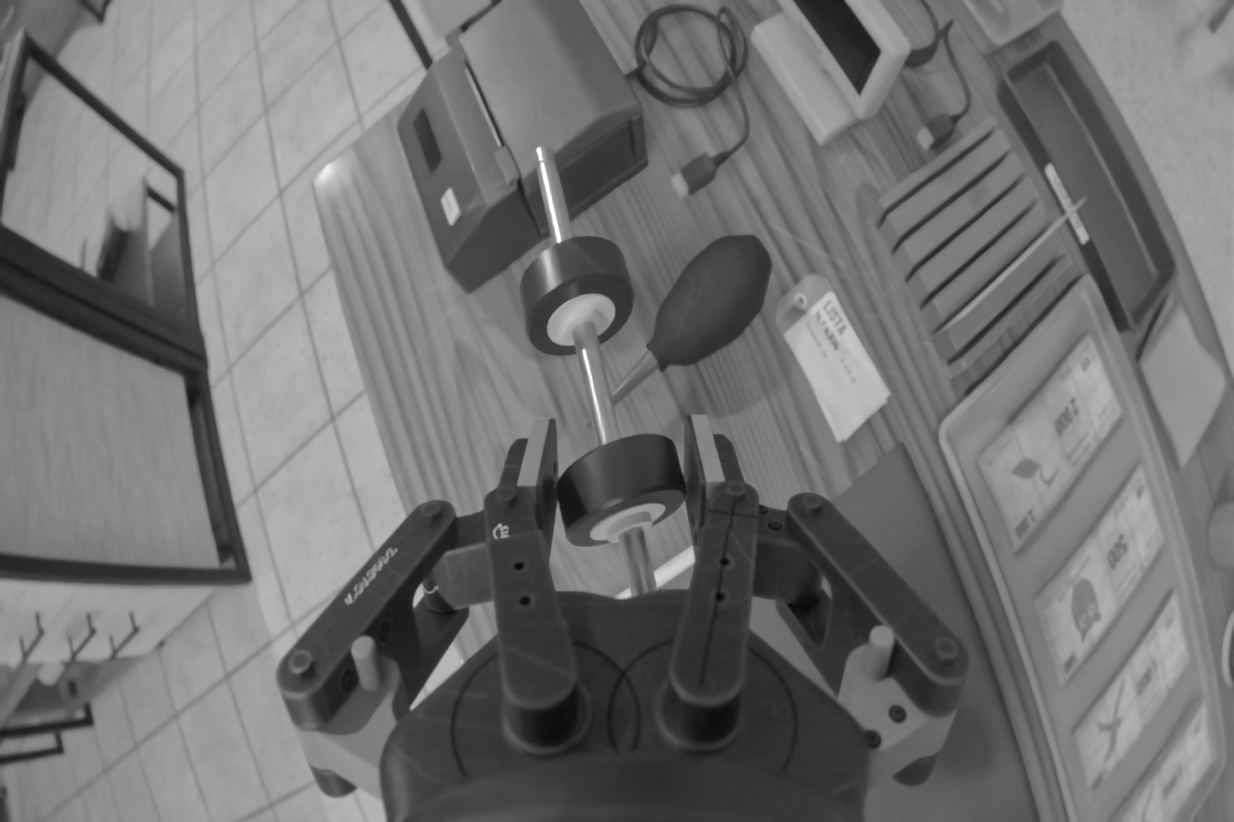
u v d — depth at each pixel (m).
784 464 0.376
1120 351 0.341
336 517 1.223
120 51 1.722
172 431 1.145
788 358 0.387
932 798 0.324
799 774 0.076
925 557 0.353
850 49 0.341
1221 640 0.294
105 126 1.639
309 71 1.454
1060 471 0.340
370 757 0.085
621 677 0.094
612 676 0.094
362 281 0.434
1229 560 0.281
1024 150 0.389
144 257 1.228
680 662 0.085
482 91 0.359
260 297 1.345
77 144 1.676
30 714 0.984
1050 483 0.340
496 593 0.102
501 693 0.091
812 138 0.410
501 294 0.417
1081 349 0.349
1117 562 0.320
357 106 1.402
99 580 0.729
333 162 0.458
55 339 0.792
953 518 0.356
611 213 0.417
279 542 1.232
